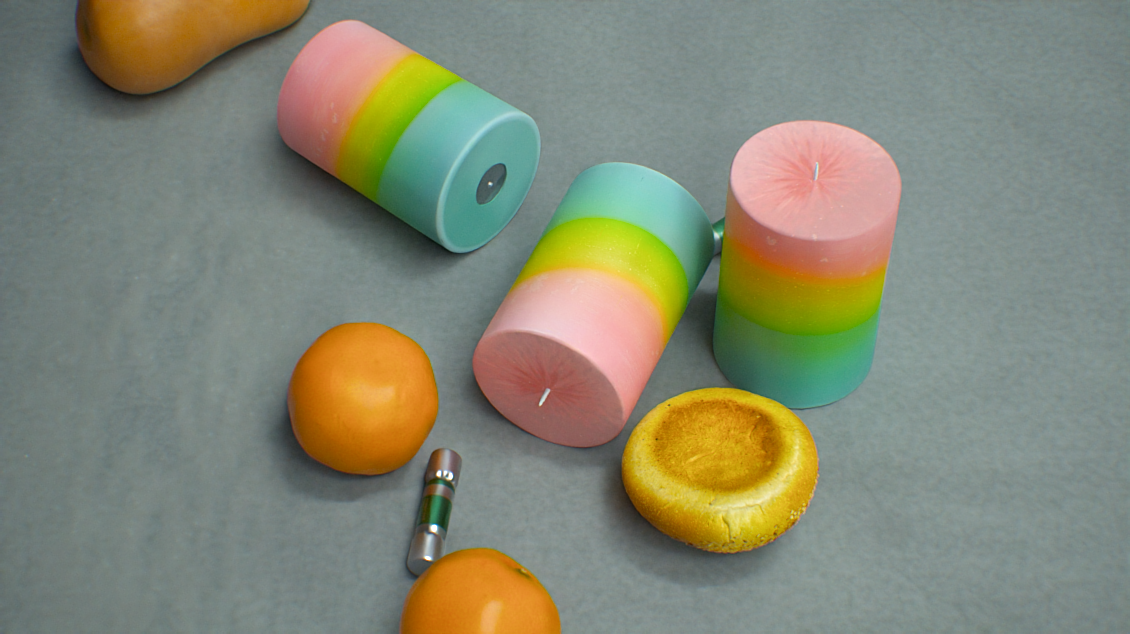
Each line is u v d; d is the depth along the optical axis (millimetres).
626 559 729
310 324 810
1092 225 850
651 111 901
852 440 768
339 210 856
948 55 929
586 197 772
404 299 819
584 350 717
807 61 925
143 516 742
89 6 866
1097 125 895
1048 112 901
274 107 902
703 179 870
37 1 955
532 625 651
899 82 915
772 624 709
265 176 871
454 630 645
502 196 831
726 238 744
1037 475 756
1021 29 942
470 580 653
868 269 727
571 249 749
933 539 735
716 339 788
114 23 859
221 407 779
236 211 855
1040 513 744
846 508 745
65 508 745
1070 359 797
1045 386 787
